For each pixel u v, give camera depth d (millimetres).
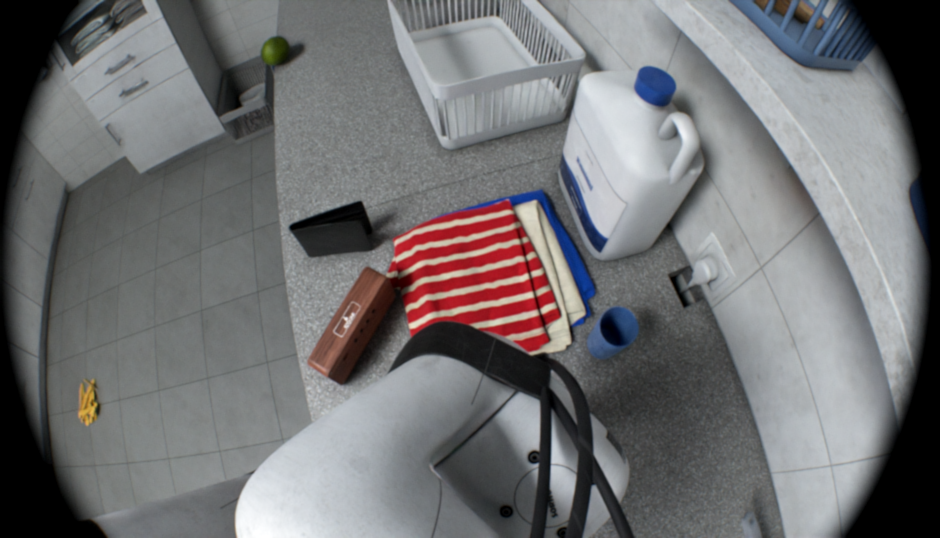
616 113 463
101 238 1745
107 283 1621
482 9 842
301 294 618
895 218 131
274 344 1501
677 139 444
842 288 315
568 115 762
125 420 1326
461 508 127
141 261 1671
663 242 644
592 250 621
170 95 1523
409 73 813
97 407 1336
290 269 636
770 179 400
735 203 480
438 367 165
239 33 1758
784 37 172
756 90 176
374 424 131
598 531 462
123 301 1577
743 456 487
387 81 814
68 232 1783
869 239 126
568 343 568
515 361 185
